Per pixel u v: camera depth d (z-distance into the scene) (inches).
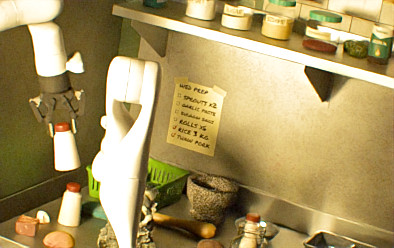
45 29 95.40
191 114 123.88
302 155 118.47
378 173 114.76
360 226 116.05
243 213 122.45
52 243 104.29
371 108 113.81
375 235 115.43
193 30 110.00
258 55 118.72
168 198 120.45
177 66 123.61
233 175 122.85
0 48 104.65
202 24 111.01
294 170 119.24
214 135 123.00
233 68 120.41
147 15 112.14
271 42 107.80
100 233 106.23
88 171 118.89
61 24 113.71
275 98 118.72
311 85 110.42
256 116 120.18
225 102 121.63
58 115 118.29
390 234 114.62
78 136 123.66
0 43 104.41
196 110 123.48
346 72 103.27
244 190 121.75
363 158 115.25
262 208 121.12
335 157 116.72
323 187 118.01
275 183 120.60
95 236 108.89
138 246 104.23
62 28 114.11
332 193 117.64
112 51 125.53
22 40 107.79
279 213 120.25
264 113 119.66
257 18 117.44
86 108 123.59
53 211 113.49
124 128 88.55
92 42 120.73
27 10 92.40
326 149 117.03
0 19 90.79
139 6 115.13
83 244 106.41
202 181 120.39
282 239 116.58
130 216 84.01
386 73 102.59
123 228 84.07
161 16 111.59
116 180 83.70
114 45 125.58
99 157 93.89
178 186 121.66
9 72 107.23
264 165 120.83
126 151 83.88
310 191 118.81
